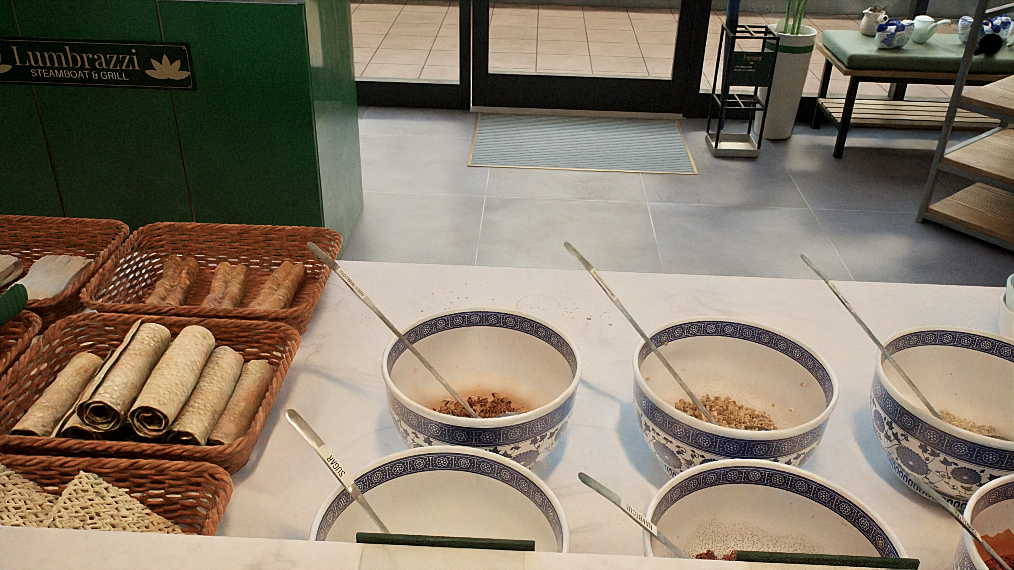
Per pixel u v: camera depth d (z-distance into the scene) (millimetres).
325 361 913
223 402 767
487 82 4032
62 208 2549
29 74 2343
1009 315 910
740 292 1057
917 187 3421
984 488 625
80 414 713
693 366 835
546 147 3685
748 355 824
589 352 939
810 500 639
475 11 3873
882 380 740
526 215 3117
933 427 696
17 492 628
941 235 3059
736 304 1033
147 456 723
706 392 837
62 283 982
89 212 2551
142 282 1020
